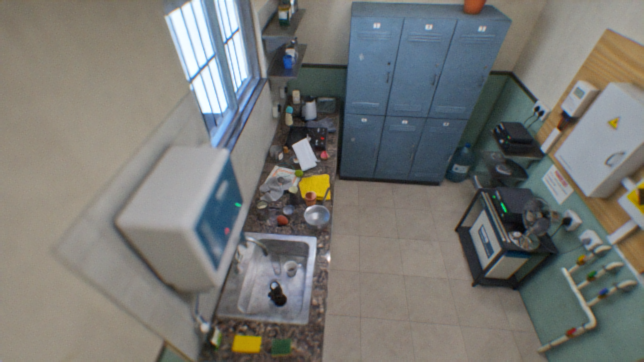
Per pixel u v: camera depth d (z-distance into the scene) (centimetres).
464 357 210.9
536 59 242.6
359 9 228.9
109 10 72.5
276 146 230.8
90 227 70.0
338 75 294.8
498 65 274.4
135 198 81.1
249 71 211.7
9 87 51.8
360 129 286.6
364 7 233.3
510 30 252.3
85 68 66.8
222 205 95.0
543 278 218.9
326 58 283.5
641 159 148.2
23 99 54.2
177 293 112.0
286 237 181.5
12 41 51.8
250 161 195.0
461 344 217.2
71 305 67.0
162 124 95.8
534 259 229.9
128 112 81.2
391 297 242.8
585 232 180.5
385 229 293.3
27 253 56.6
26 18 53.8
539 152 231.1
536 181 233.2
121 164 79.8
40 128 57.6
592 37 188.9
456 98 254.5
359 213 308.2
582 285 179.0
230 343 138.0
